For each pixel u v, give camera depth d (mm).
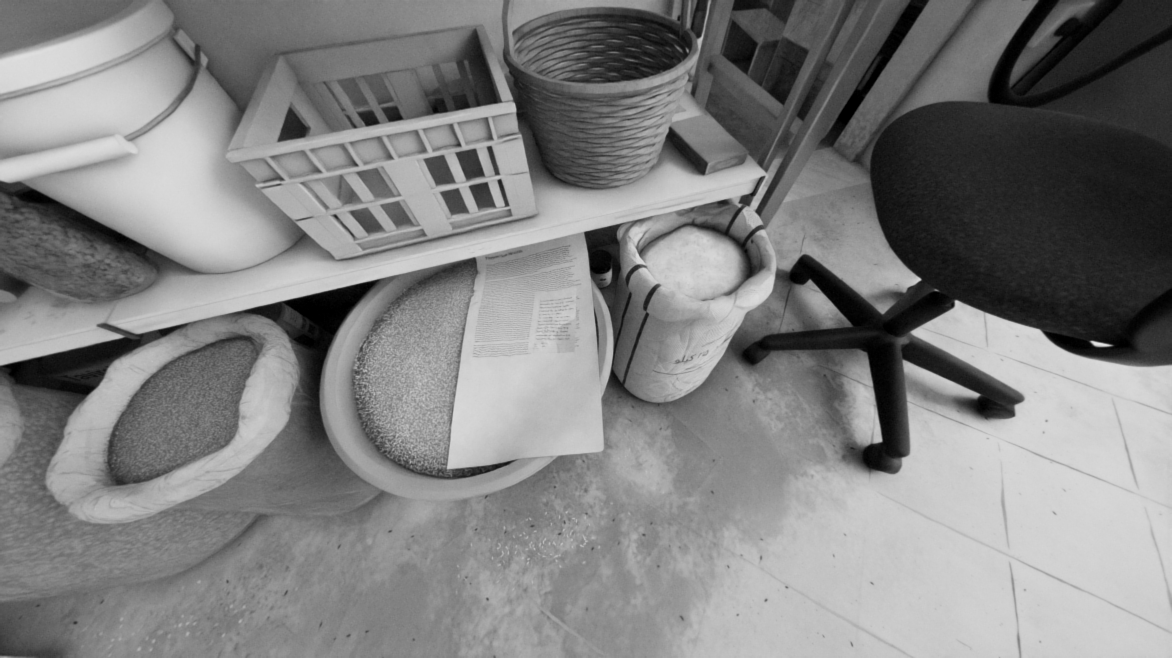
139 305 390
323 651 577
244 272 414
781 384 820
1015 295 360
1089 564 622
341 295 921
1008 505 675
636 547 649
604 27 484
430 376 481
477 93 504
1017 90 1046
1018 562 626
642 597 609
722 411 787
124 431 423
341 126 484
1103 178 432
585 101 362
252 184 375
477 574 631
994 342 870
